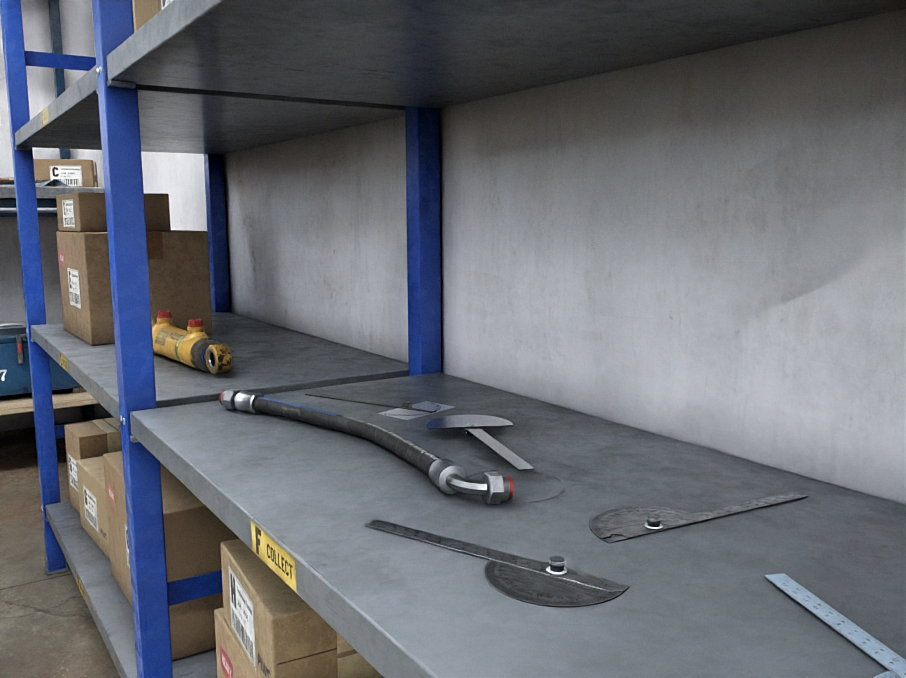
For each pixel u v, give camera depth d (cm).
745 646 42.4
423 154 112.9
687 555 53.9
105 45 89.3
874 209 64.1
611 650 42.1
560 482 68.8
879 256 64.1
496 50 73.9
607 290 89.7
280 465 74.0
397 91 97.5
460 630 44.2
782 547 55.1
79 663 145.1
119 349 94.9
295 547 55.5
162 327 132.1
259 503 64.2
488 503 63.1
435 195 114.8
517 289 103.1
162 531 99.3
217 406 97.5
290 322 167.4
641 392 86.8
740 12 60.6
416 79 89.2
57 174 281.4
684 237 80.1
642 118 83.3
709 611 46.2
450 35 67.7
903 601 47.3
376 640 44.9
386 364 124.8
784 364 72.0
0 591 173.4
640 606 46.8
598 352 91.8
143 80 88.8
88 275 143.0
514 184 101.8
